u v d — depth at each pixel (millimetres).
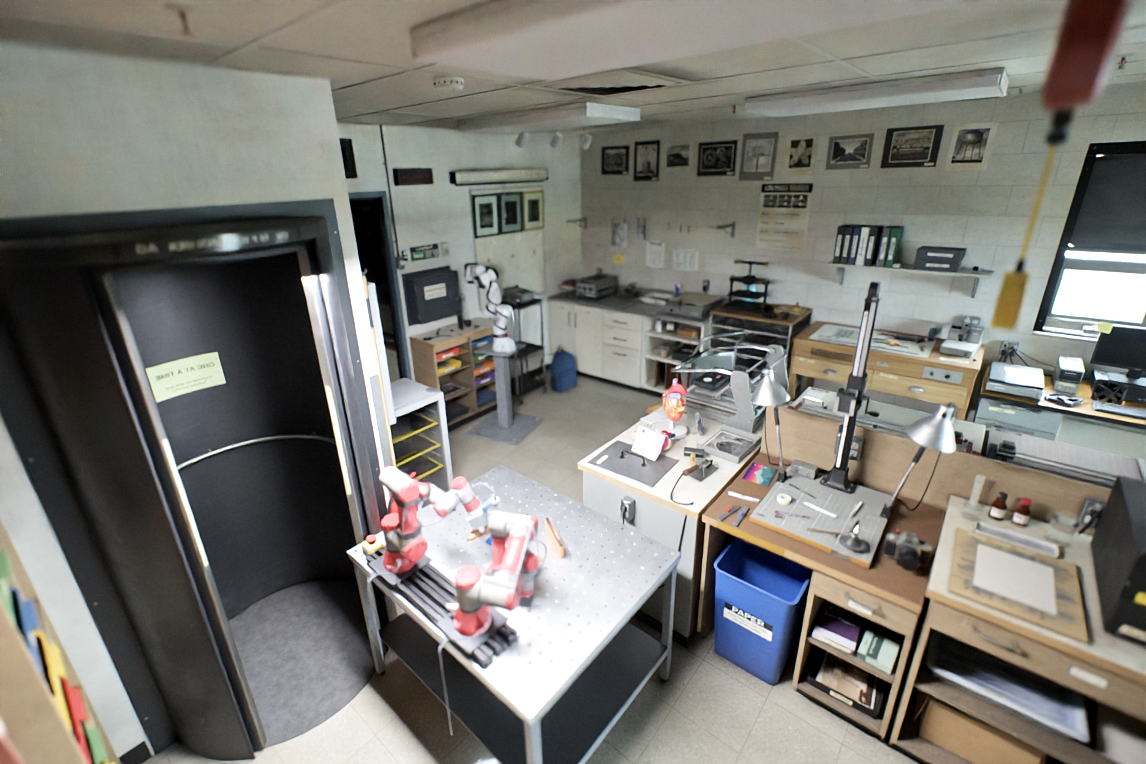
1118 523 1638
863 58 2077
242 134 1926
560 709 2031
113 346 1513
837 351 3972
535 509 2448
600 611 1864
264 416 2647
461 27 1312
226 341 2475
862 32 1660
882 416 2770
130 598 1856
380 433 2657
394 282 4327
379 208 4141
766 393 2238
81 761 1280
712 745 2105
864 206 4137
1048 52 2085
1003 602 1631
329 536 2936
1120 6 842
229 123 1888
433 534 2296
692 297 5055
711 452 2697
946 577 1752
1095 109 3194
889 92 2660
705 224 5048
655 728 2176
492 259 5090
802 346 4135
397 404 3299
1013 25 1638
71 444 1626
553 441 4531
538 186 5365
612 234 5592
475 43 1312
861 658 2024
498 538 1863
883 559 1952
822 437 2476
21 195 1532
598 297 5563
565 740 1920
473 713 2028
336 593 2939
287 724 2238
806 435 2525
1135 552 1445
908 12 1160
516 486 2628
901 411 2818
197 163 1840
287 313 2470
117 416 1562
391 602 2584
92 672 1917
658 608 2583
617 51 1441
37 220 1561
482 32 1271
